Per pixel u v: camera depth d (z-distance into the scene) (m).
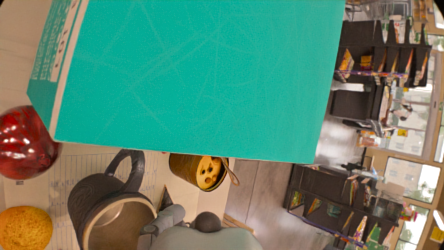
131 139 0.077
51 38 0.109
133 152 0.256
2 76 0.204
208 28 0.094
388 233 2.182
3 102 0.210
